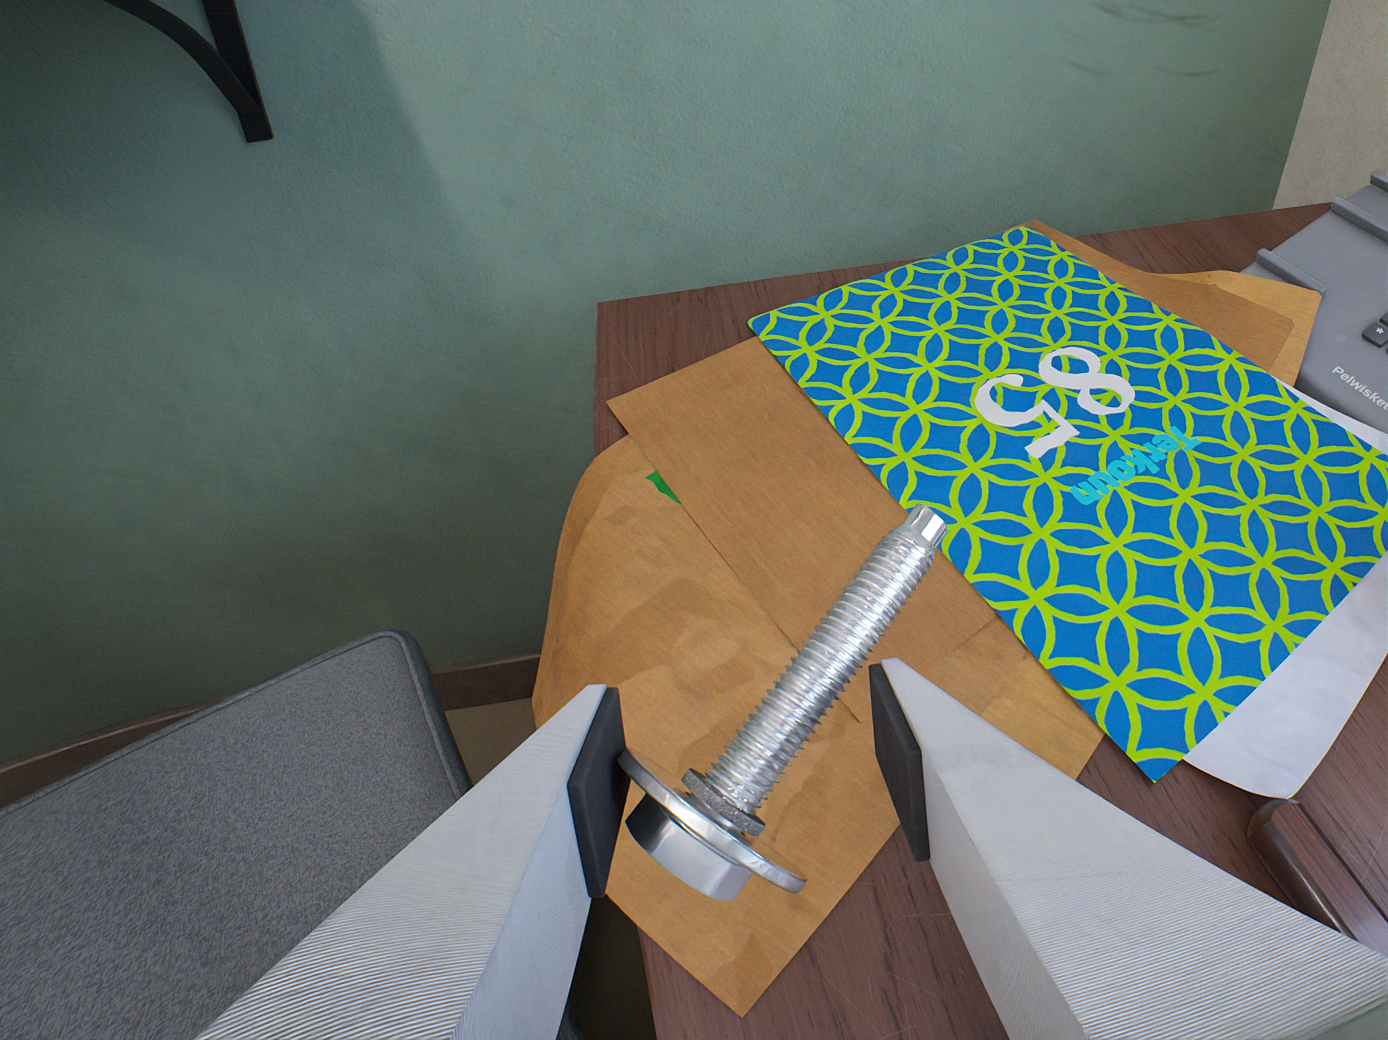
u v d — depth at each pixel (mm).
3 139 417
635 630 318
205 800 401
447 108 560
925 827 89
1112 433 458
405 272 609
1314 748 306
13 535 548
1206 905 56
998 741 90
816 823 264
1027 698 320
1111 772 296
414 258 607
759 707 106
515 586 840
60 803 401
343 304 595
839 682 112
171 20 373
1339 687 334
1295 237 599
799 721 105
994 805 75
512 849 60
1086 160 851
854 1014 208
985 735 92
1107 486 422
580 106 608
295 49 481
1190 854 64
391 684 513
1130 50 798
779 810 266
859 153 738
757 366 475
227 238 518
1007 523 394
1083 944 52
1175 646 346
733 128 675
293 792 416
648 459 402
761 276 765
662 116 642
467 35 540
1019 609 352
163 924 359
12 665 611
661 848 88
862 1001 212
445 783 465
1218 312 542
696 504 382
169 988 345
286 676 496
